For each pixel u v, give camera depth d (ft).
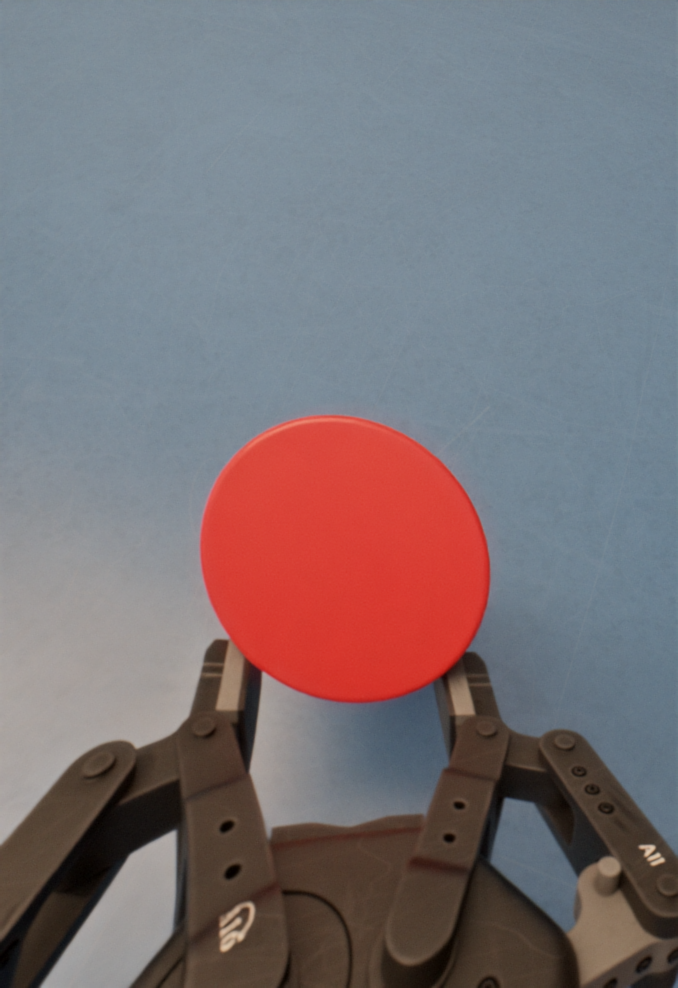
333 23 2.023
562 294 1.621
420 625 0.607
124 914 0.726
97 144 1.471
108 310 1.226
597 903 0.435
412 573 0.619
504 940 0.388
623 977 0.408
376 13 2.111
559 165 1.893
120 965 0.709
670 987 0.431
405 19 2.130
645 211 1.872
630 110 2.134
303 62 1.874
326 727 0.904
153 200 1.431
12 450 0.994
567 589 1.188
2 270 1.189
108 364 1.158
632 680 1.106
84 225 1.324
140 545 0.979
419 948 0.357
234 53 1.819
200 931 0.359
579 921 0.422
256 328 1.328
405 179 1.707
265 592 0.568
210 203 1.480
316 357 1.334
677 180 1.987
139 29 1.769
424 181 1.721
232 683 0.537
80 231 1.312
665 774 1.003
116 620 0.895
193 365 1.227
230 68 1.776
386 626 0.596
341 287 1.457
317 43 1.943
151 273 1.316
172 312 1.280
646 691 1.098
